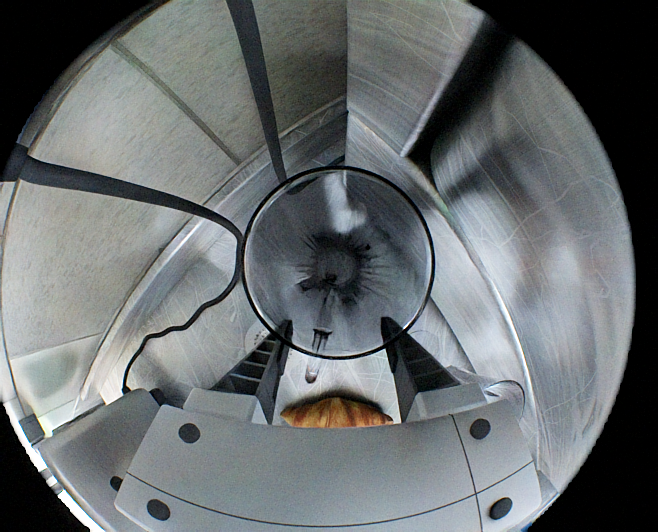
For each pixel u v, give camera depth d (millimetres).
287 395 277
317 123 196
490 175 57
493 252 85
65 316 146
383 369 262
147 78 63
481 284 114
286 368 268
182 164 154
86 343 218
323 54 122
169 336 291
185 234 216
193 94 99
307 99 176
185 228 215
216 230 250
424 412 59
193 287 282
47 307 111
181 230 216
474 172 65
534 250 56
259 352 103
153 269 223
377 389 264
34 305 91
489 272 98
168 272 241
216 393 72
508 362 125
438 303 222
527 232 55
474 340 179
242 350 279
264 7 53
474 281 121
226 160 191
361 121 105
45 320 114
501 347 128
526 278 69
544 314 64
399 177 121
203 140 147
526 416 118
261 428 51
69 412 277
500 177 53
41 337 115
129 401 226
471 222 88
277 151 122
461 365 251
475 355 199
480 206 74
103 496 78
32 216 55
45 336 122
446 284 170
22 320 77
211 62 82
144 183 137
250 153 207
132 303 229
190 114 117
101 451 129
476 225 86
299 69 130
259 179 221
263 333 268
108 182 54
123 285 219
